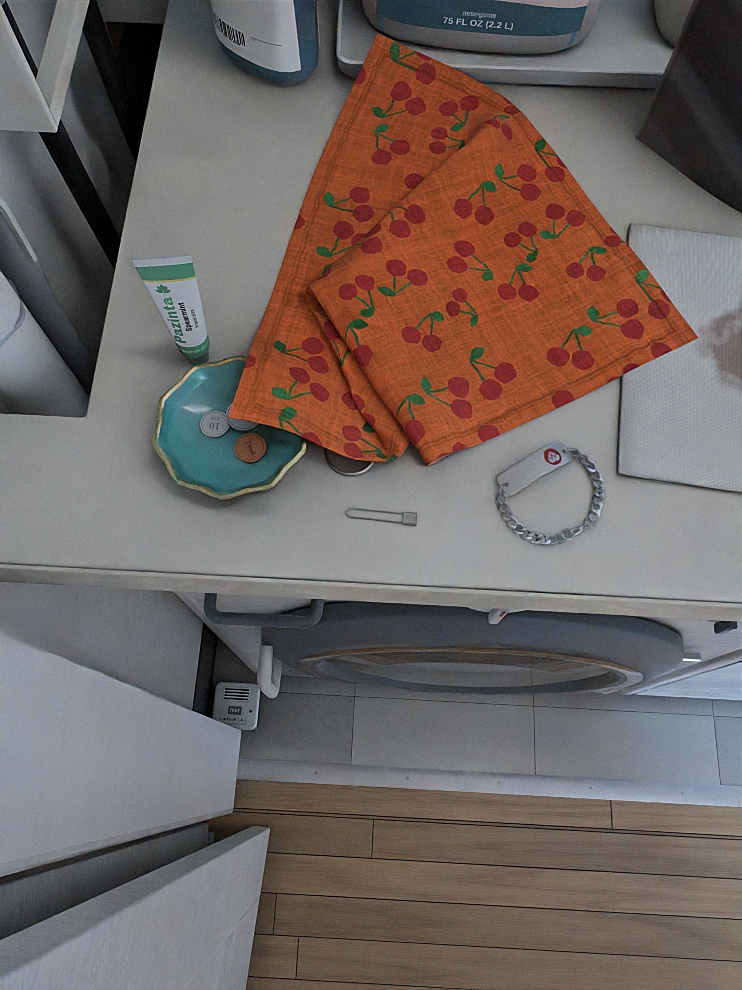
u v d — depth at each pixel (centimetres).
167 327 44.8
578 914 119.7
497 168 53.2
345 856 122.3
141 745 70.4
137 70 79.1
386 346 47.2
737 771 127.3
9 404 50.3
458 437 46.1
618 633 69.3
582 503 45.6
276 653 85.0
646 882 121.4
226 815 124.2
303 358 47.8
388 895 120.4
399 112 55.7
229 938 96.4
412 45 57.8
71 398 52.7
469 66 55.3
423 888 120.8
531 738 128.8
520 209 52.9
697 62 48.1
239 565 44.1
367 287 48.3
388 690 131.3
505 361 48.6
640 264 50.9
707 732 129.4
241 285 50.7
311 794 125.4
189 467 45.0
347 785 125.9
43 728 48.5
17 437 46.7
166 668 103.2
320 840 123.0
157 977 56.5
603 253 51.6
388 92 55.7
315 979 116.3
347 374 47.6
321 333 49.3
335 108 56.1
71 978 38.1
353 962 117.1
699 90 49.3
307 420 44.8
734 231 52.6
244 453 45.8
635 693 131.6
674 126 52.4
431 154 54.5
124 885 53.9
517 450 46.7
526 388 48.0
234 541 44.5
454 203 52.0
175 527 44.8
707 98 49.2
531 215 52.8
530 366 48.5
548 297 50.5
